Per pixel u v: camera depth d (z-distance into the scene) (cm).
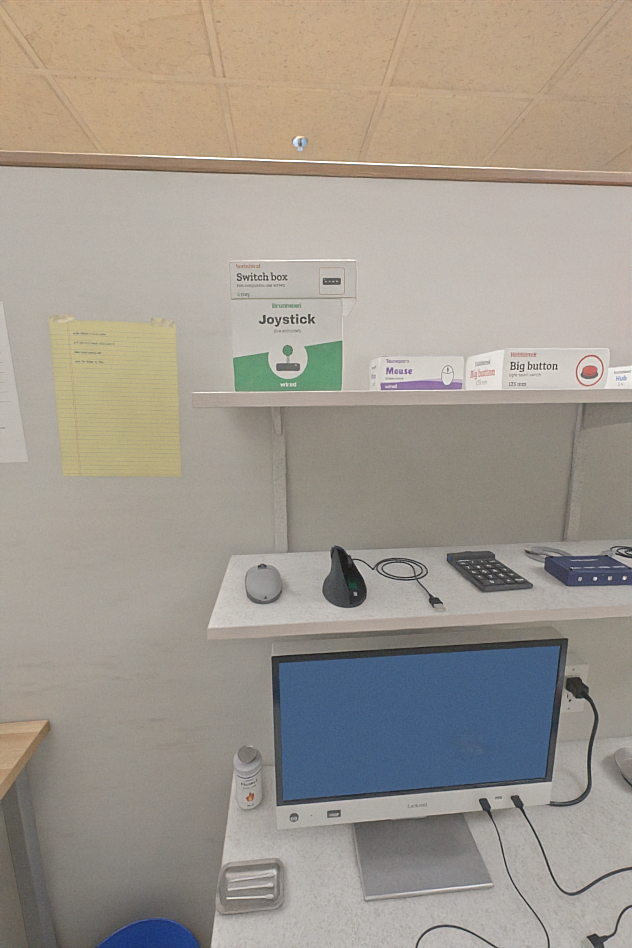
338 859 71.2
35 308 69.0
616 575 63.5
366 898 64.9
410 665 66.3
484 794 72.0
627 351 78.9
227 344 72.6
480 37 128.7
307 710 66.3
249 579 62.0
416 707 67.9
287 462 77.4
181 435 74.9
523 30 126.4
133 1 115.9
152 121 165.8
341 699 66.4
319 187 69.1
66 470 74.3
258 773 79.7
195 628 82.2
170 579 79.8
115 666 82.3
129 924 87.4
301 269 51.7
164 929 88.3
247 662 84.5
